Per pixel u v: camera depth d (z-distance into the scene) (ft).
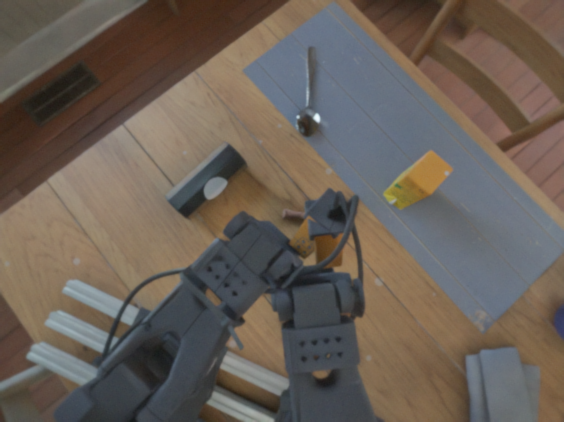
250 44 1.790
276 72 1.758
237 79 1.751
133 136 1.709
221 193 1.638
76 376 1.416
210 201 1.572
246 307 0.669
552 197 4.246
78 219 1.604
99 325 1.517
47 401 3.722
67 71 4.457
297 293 0.678
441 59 2.431
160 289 1.550
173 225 1.606
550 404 1.484
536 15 4.734
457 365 1.511
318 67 1.767
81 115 4.351
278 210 1.627
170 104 1.720
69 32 4.303
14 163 4.219
